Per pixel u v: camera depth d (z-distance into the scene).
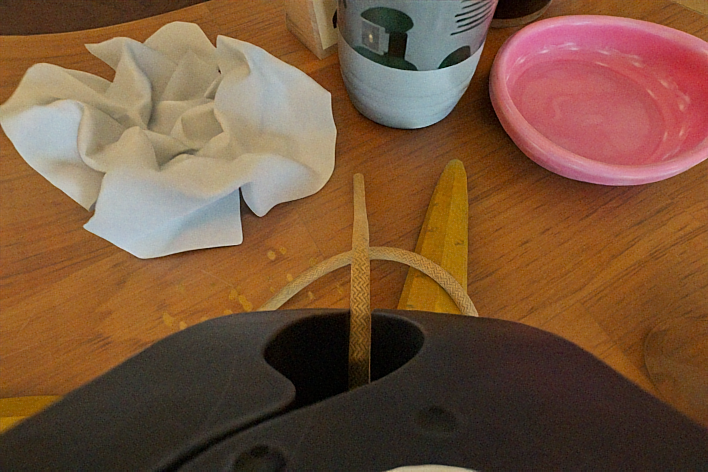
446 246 0.179
